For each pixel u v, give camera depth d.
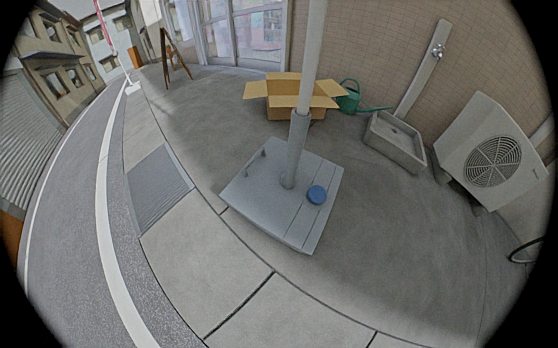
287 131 0.796
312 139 0.755
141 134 0.814
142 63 7.020
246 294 0.299
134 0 2.386
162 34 1.007
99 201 0.416
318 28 0.111
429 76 0.488
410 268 0.283
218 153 0.681
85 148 0.726
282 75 0.966
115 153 0.677
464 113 0.332
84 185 0.454
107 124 1.010
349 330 0.190
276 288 0.317
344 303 0.261
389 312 0.195
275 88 0.982
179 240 0.394
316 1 0.087
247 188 0.418
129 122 0.962
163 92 1.389
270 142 0.552
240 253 0.391
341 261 0.362
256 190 0.415
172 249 0.367
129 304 0.169
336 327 0.207
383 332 0.151
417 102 0.657
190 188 0.544
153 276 0.281
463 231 0.281
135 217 0.416
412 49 0.475
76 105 1.811
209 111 0.959
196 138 0.758
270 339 0.196
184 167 0.617
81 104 2.136
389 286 0.263
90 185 0.467
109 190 0.477
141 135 0.806
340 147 0.718
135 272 0.266
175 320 0.194
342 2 0.556
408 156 0.557
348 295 0.278
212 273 0.335
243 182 0.432
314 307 0.267
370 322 0.191
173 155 0.669
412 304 0.181
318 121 0.873
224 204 0.506
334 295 0.286
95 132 0.924
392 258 0.332
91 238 0.272
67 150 0.711
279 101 0.669
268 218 0.358
